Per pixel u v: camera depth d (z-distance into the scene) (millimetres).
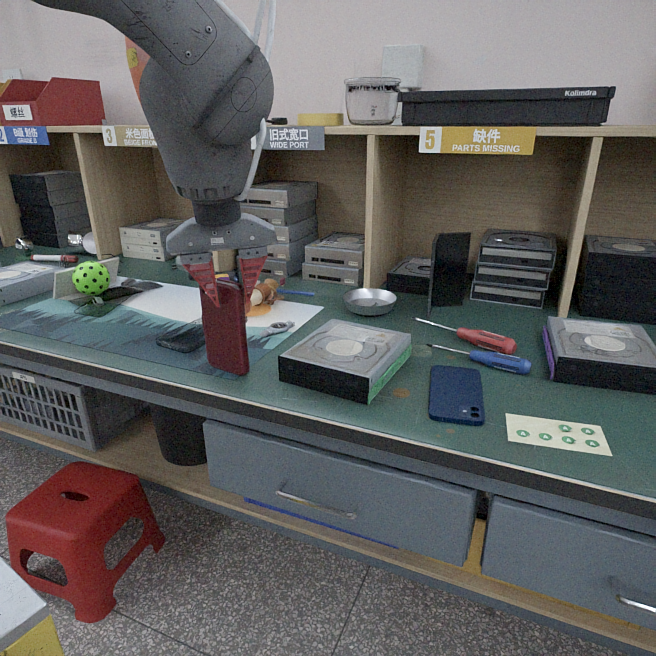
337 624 1225
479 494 715
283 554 1423
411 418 641
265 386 719
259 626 1222
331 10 1203
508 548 613
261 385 722
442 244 963
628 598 571
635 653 1009
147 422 1727
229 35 453
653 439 596
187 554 1425
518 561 614
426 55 1157
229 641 1187
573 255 887
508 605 1096
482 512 1150
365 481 666
